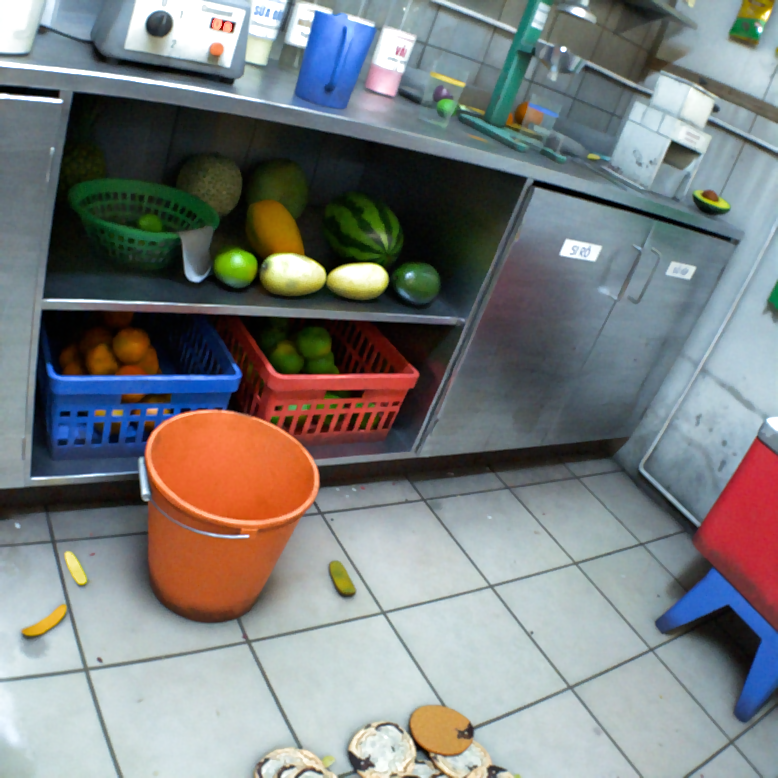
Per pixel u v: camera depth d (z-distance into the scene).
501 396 1.716
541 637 1.462
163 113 1.503
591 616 1.569
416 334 1.676
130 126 1.483
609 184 1.500
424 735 1.134
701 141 1.665
